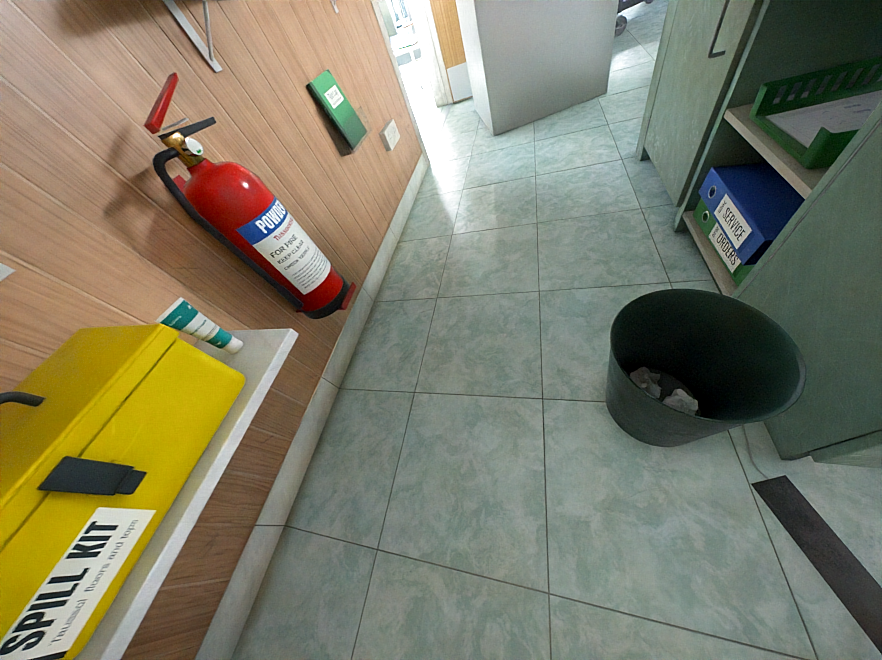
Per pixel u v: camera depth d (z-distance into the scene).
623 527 0.582
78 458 0.290
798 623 0.457
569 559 0.576
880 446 0.405
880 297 0.395
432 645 0.558
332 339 0.977
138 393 0.343
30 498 0.268
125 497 0.331
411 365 0.971
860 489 0.522
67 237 0.437
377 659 0.568
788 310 0.544
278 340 0.516
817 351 0.489
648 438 0.611
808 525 0.509
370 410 0.912
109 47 0.489
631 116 1.539
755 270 0.623
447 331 1.015
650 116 1.146
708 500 0.570
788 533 0.515
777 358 0.464
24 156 0.404
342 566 0.680
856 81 0.584
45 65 0.424
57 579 0.283
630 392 0.507
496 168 1.618
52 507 0.281
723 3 0.685
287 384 0.800
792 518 0.520
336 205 1.022
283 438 0.783
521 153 1.640
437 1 2.029
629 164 1.293
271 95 0.787
